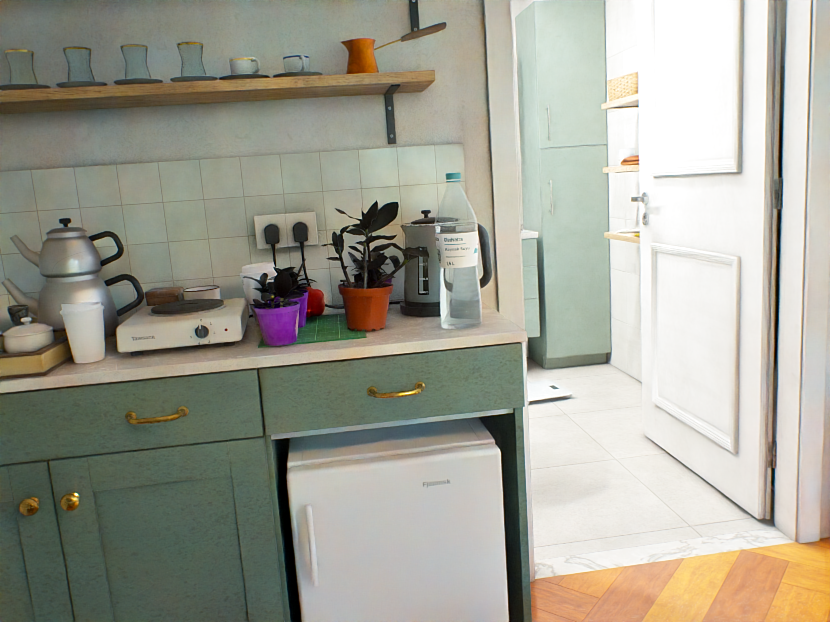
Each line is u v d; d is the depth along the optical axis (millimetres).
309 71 1648
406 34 1716
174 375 1342
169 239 1803
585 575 2122
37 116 1725
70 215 1761
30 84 1573
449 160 1868
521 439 1487
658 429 3023
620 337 4223
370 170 1844
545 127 4078
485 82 1859
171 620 1435
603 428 3319
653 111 2790
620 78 3441
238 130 1794
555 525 2436
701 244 2548
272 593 1447
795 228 2090
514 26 4351
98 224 1774
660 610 1931
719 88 2343
